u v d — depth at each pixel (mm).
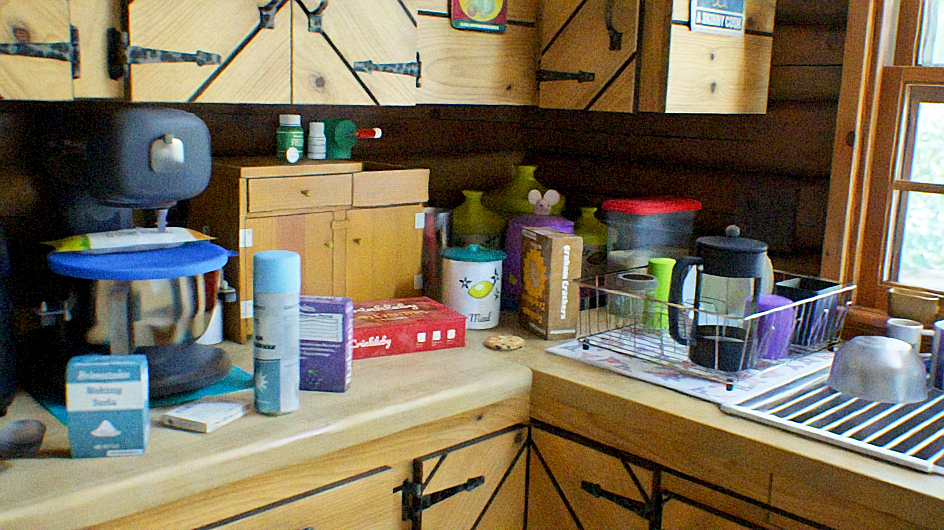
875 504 1167
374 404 1360
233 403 1299
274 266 1259
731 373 1487
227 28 1345
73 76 1223
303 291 1710
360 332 1569
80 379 1114
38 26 1164
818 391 1460
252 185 1588
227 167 1594
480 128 2280
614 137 2175
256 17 1375
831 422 1590
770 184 1918
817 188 1849
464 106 2227
